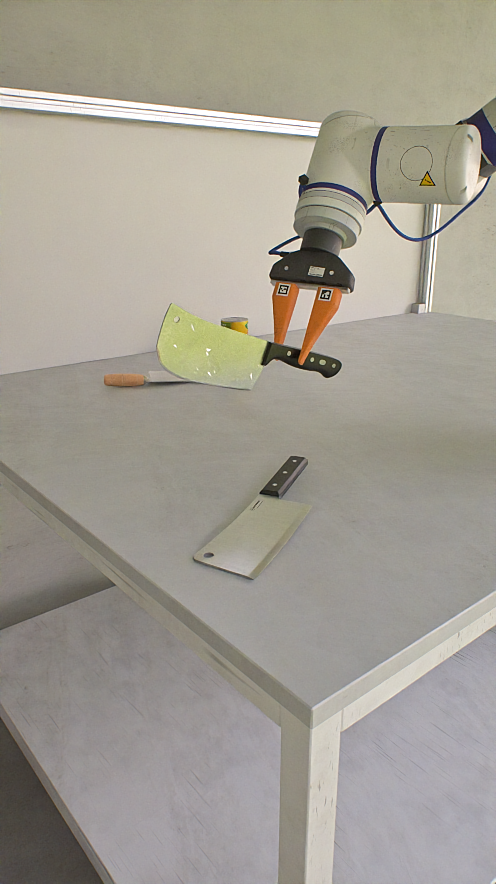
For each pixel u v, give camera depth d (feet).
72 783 4.150
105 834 3.811
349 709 1.925
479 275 9.753
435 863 3.642
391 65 7.571
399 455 3.546
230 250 6.402
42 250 5.237
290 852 2.046
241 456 3.532
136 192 5.624
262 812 3.950
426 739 4.494
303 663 1.921
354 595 2.260
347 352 6.100
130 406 4.429
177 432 3.912
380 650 1.978
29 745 4.444
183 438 3.810
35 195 5.095
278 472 3.158
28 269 5.204
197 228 6.101
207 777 4.193
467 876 3.571
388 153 2.863
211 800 4.030
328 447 3.665
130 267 5.765
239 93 6.398
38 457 3.518
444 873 3.587
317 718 1.771
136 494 3.061
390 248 7.888
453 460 3.475
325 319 2.942
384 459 3.489
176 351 2.683
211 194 6.105
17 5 4.988
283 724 1.927
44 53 5.193
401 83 7.744
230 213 6.293
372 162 2.902
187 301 6.233
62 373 5.320
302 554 2.529
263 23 6.370
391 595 2.260
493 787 4.121
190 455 3.546
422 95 8.019
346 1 6.934
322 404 4.473
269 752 4.387
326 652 1.969
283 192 6.638
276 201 6.610
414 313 8.387
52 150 5.091
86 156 5.272
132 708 4.773
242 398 4.616
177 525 2.761
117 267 5.687
